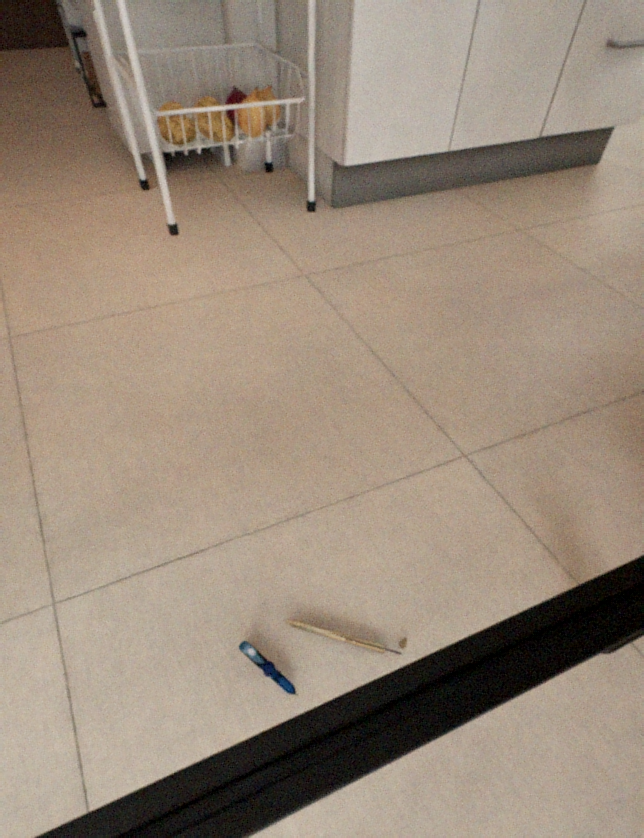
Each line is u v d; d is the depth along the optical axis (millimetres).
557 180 1266
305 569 543
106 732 436
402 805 408
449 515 594
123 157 1280
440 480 628
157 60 1046
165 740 433
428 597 526
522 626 266
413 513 594
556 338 830
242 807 211
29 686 458
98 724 439
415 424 690
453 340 818
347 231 1053
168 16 1001
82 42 1359
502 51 956
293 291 898
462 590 532
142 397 709
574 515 599
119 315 835
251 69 1092
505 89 1017
